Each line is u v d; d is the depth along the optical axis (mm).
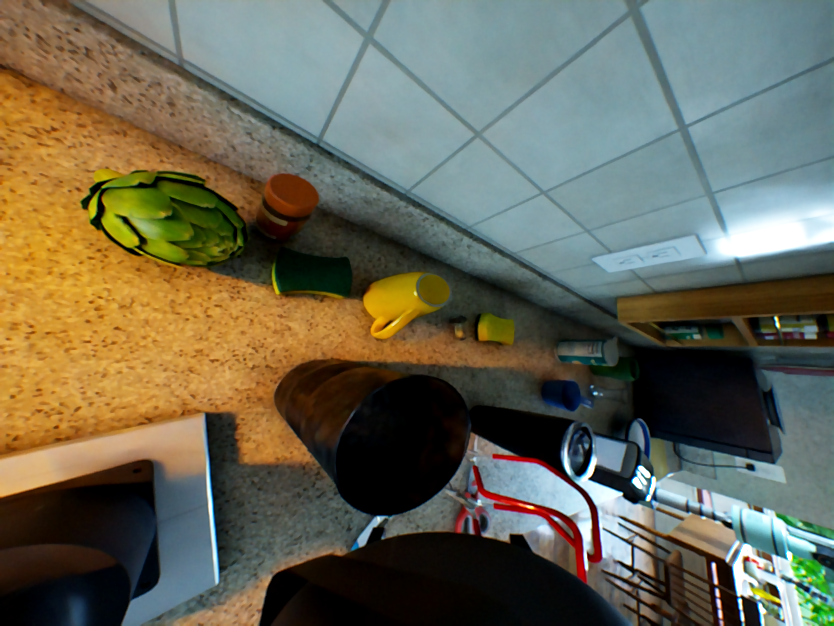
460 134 231
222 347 273
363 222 380
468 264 474
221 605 243
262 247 310
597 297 576
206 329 268
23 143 217
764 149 207
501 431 386
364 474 190
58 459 192
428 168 275
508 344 526
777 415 786
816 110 176
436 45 170
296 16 165
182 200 195
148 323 244
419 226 370
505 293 583
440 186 299
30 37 190
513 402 539
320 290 317
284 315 313
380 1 153
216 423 261
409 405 250
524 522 501
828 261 337
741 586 2063
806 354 810
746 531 2157
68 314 217
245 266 297
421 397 234
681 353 1053
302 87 209
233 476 262
